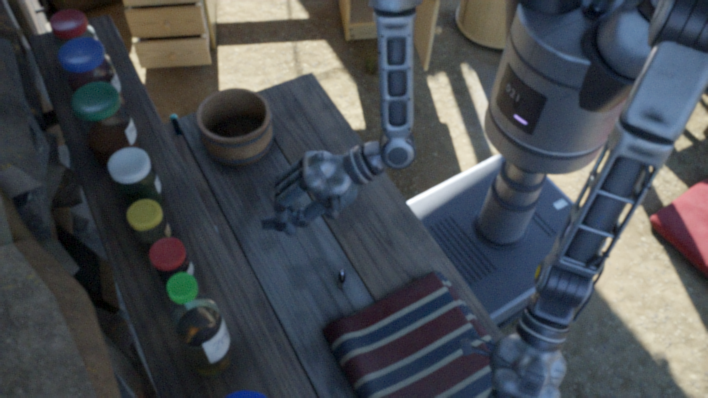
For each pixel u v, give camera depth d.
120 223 0.979
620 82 1.328
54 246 0.903
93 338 0.643
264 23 3.248
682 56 0.771
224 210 1.561
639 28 1.247
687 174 2.747
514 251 2.148
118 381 0.701
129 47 3.105
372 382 1.278
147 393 0.962
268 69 3.045
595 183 0.875
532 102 1.502
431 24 2.736
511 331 2.278
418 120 2.880
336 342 1.333
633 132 0.817
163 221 0.939
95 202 1.001
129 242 0.960
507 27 1.543
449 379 1.305
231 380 0.839
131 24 2.727
